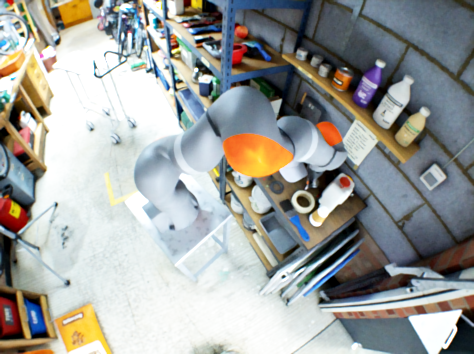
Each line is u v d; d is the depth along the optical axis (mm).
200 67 1523
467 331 1002
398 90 593
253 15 1212
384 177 901
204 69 1450
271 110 476
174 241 966
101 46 3759
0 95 1190
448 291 501
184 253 940
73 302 1306
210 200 1106
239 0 680
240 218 1808
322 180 1119
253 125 441
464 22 358
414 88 621
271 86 1401
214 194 2025
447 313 788
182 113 2225
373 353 1283
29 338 828
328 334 1394
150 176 669
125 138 2313
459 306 514
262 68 1036
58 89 2826
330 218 996
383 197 943
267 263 1612
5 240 1379
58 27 4534
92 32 4332
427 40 496
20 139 1512
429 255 770
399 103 611
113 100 2691
